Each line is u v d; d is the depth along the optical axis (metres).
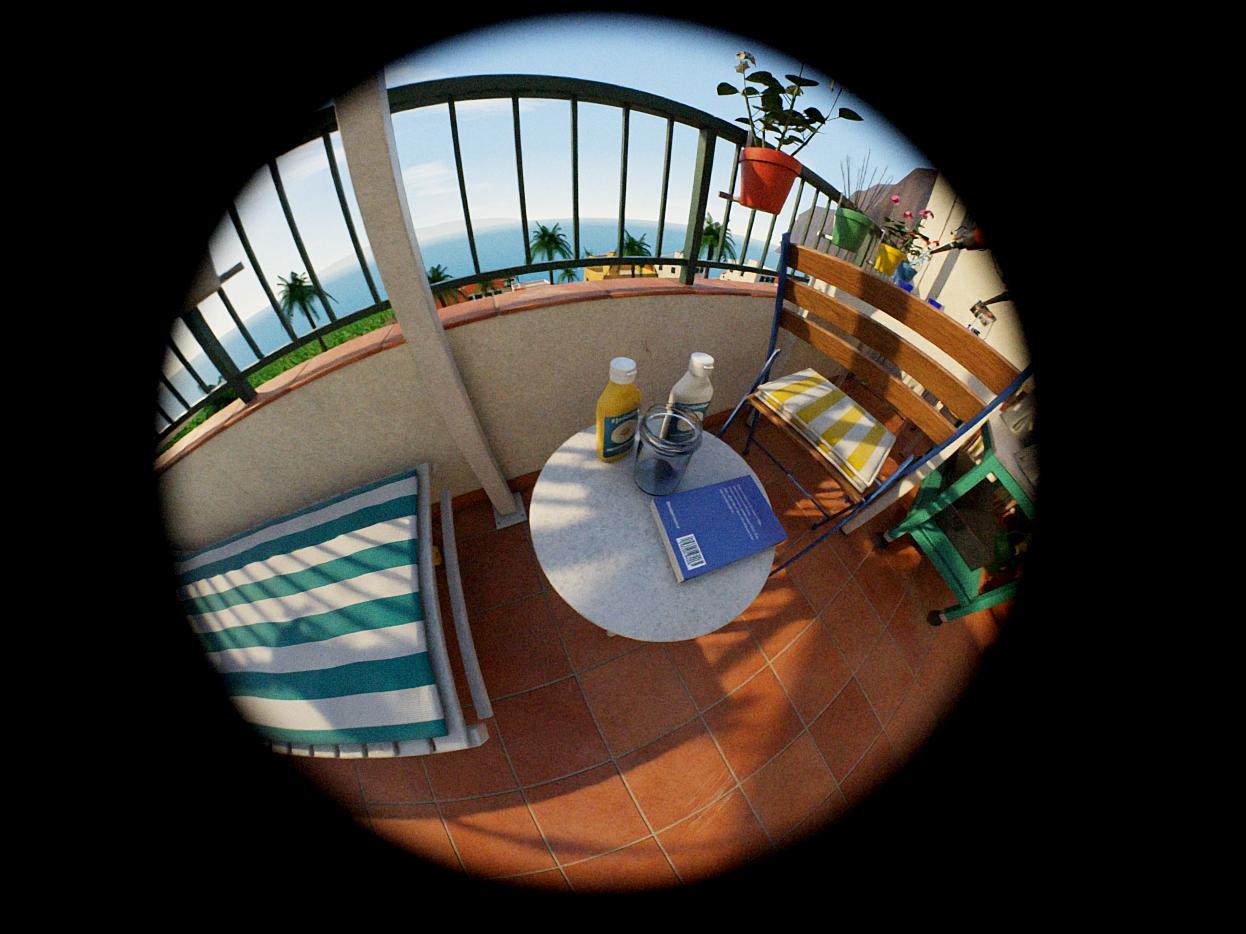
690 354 0.762
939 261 0.724
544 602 0.669
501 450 0.741
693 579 0.307
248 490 0.381
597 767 0.380
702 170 0.387
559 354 0.593
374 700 0.229
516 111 0.225
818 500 0.877
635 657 0.572
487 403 0.608
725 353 0.820
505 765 0.368
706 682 0.515
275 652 0.219
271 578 0.309
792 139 0.268
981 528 0.383
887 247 0.624
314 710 0.183
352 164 0.135
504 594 0.677
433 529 0.798
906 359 0.250
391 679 0.256
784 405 0.504
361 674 0.250
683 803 0.301
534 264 0.464
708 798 0.301
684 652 0.574
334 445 0.471
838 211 0.485
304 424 0.395
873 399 1.439
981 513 0.420
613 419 0.356
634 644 0.595
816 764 0.298
